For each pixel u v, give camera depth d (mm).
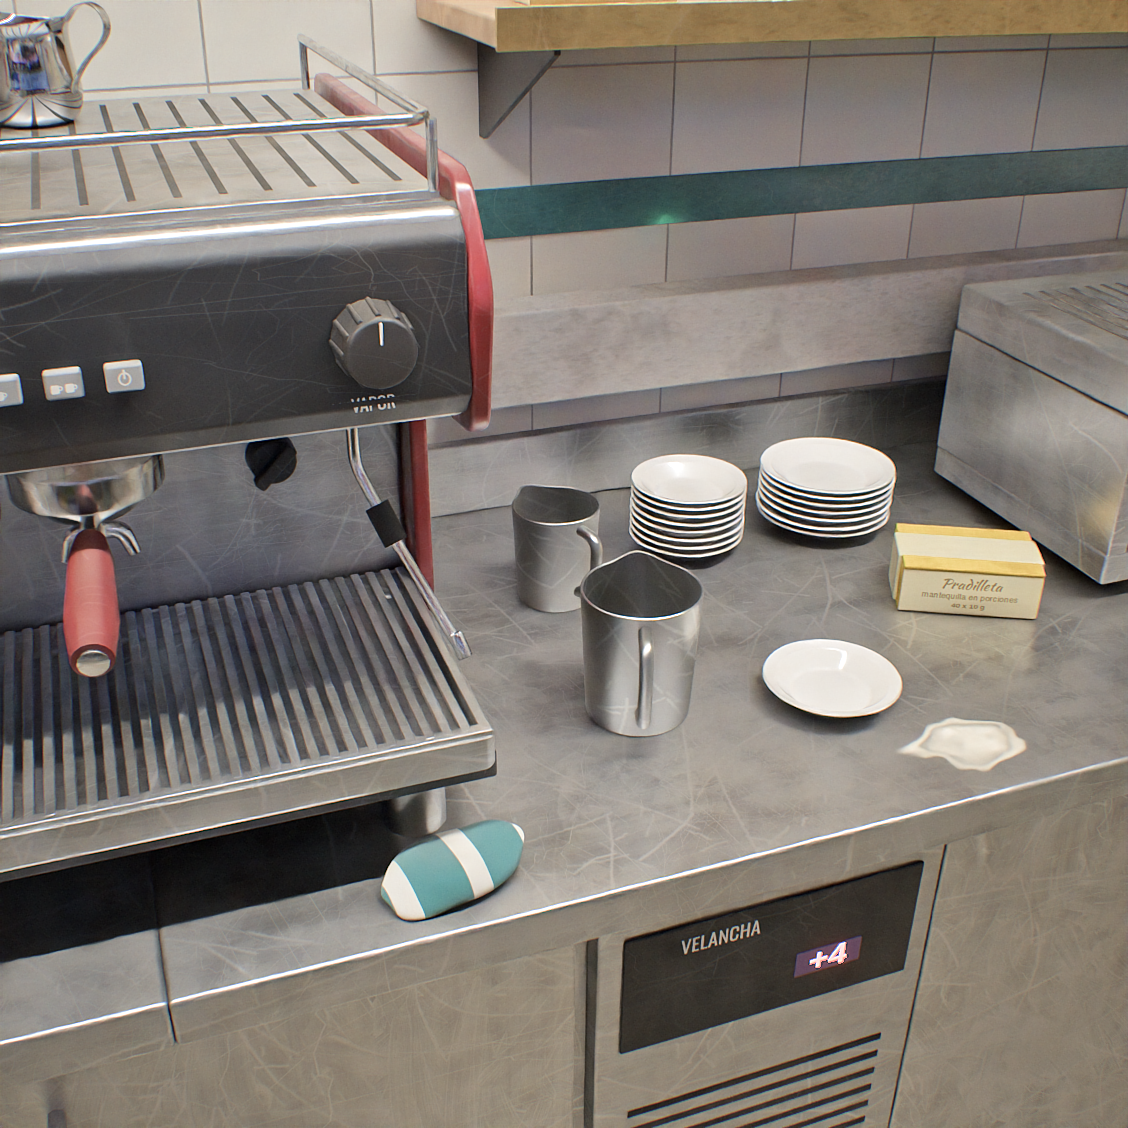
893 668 1098
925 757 1021
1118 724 1060
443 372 773
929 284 1424
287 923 858
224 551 1003
